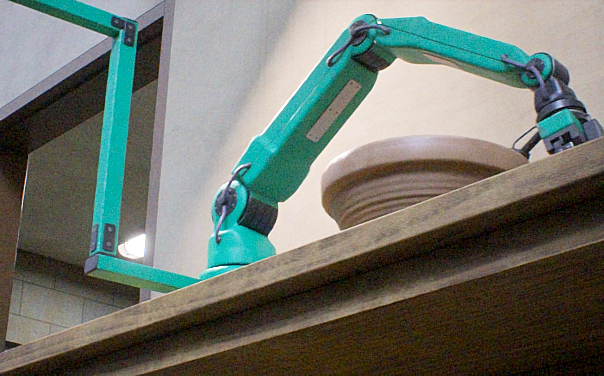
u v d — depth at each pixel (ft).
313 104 6.140
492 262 4.200
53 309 24.733
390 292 4.551
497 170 4.822
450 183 4.789
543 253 4.035
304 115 6.158
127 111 6.254
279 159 6.233
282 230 8.298
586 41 6.667
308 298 4.908
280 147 6.209
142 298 9.415
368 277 4.669
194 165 9.390
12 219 12.899
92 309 25.379
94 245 5.934
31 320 24.309
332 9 8.593
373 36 6.038
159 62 11.247
